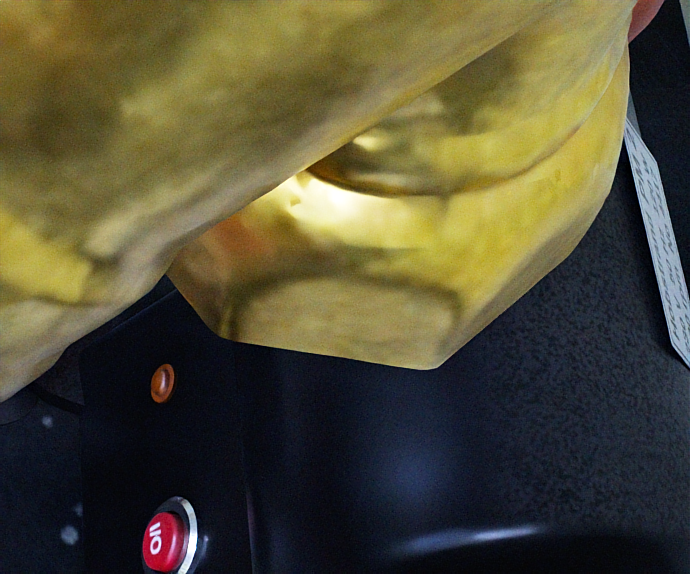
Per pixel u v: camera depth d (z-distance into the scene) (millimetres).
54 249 88
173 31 79
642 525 272
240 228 110
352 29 80
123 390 382
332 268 111
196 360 365
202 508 349
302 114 85
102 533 373
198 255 115
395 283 112
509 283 118
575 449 272
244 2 78
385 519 272
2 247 86
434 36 83
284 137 86
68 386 396
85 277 91
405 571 270
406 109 102
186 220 91
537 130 107
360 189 108
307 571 281
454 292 114
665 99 609
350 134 91
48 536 402
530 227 114
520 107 104
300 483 286
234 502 342
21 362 97
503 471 269
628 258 300
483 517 267
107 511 374
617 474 273
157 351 377
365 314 116
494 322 281
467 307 116
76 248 89
